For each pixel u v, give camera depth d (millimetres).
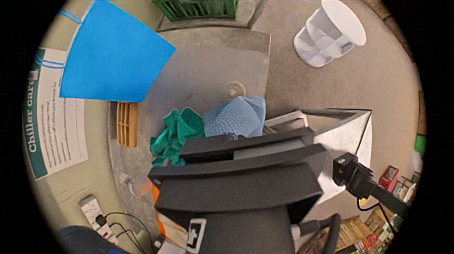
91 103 273
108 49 152
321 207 1216
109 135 356
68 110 176
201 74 331
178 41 326
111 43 149
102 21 94
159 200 50
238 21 373
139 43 210
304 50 969
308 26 664
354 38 365
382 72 727
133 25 160
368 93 887
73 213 141
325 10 372
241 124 160
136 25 166
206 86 334
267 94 1138
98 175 319
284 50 1037
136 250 447
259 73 309
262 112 319
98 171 322
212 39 313
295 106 1113
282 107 1135
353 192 188
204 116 343
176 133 352
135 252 429
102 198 319
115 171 389
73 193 174
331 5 343
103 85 199
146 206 458
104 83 198
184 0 278
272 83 1115
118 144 408
